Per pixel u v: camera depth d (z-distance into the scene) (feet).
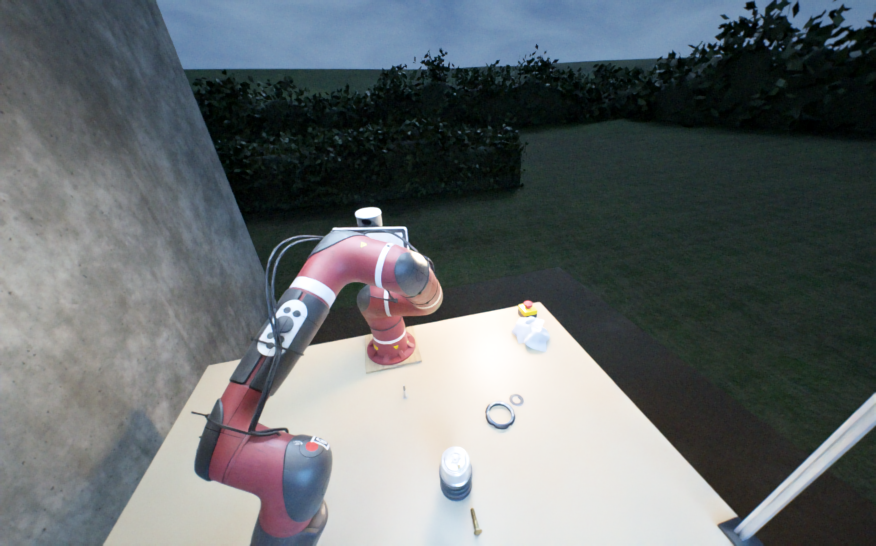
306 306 1.843
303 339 1.807
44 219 3.264
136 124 4.919
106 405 3.584
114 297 3.948
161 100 5.694
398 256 2.041
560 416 3.253
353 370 3.941
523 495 2.617
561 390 3.542
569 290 10.489
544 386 3.601
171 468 2.938
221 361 6.141
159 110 5.581
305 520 1.492
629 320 8.962
